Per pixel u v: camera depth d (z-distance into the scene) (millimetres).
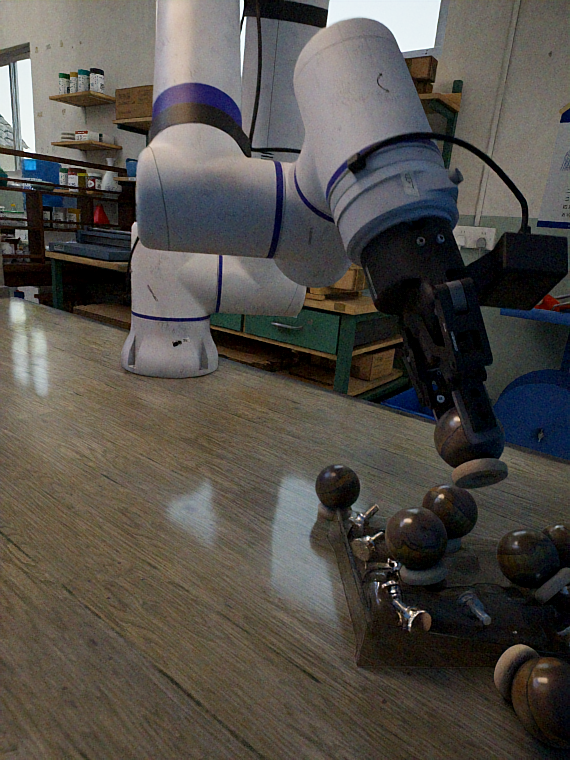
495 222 2058
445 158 2081
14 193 4282
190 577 438
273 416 828
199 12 543
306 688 341
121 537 484
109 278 3332
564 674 310
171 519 520
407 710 332
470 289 329
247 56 816
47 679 332
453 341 327
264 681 344
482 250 2108
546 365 2039
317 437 759
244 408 852
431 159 388
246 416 817
